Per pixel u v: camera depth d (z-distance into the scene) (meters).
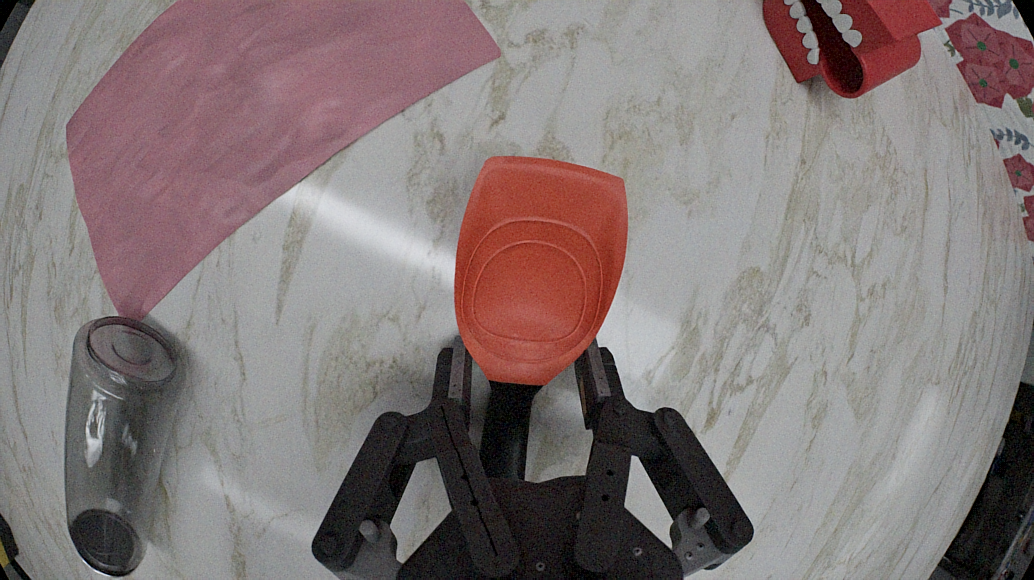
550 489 0.118
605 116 0.184
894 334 0.223
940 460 0.260
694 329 0.201
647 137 0.187
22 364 0.152
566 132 0.183
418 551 0.101
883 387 0.227
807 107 0.196
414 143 0.176
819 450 0.224
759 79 0.190
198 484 0.181
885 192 0.209
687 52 0.185
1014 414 1.363
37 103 0.132
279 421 0.183
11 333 0.148
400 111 0.174
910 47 0.140
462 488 0.111
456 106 0.176
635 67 0.183
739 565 0.228
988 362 0.261
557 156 0.184
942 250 0.225
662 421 0.138
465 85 0.176
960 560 1.248
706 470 0.121
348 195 0.176
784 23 0.172
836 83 0.168
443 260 0.184
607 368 0.166
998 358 0.267
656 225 0.193
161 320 0.170
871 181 0.207
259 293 0.176
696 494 0.114
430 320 0.186
